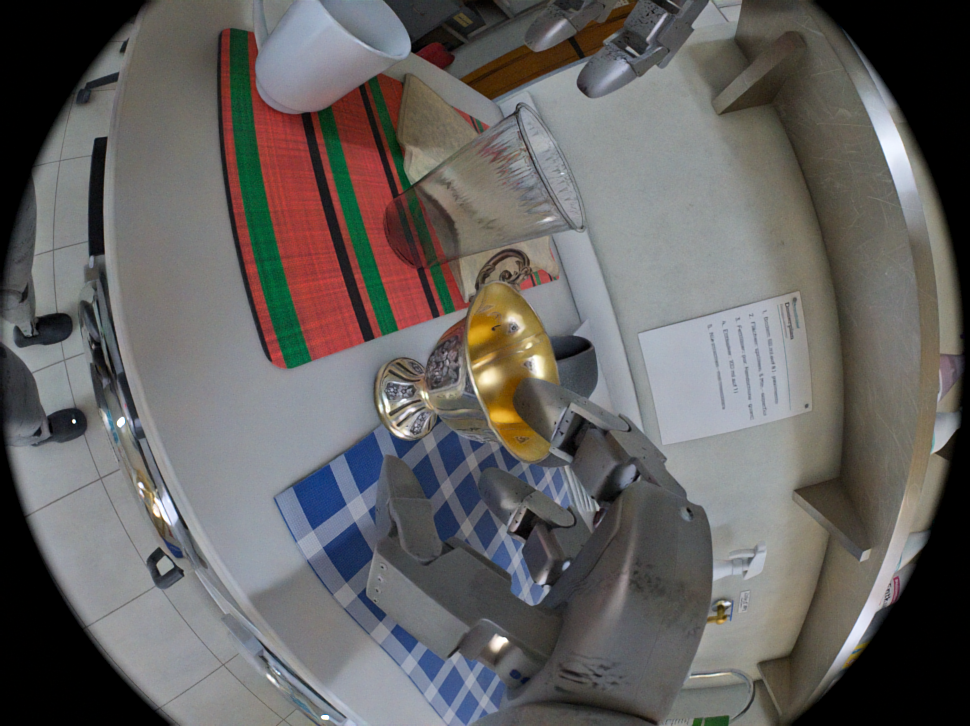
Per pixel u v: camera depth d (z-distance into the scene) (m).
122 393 0.158
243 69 0.155
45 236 0.400
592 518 0.475
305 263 0.189
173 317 0.122
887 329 0.243
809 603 0.483
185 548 0.279
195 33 0.118
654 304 0.560
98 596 0.359
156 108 0.108
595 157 0.537
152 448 0.116
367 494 0.191
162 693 0.350
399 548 0.093
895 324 0.222
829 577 0.402
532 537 0.164
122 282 0.101
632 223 0.542
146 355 0.108
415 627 0.087
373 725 0.130
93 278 0.296
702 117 0.432
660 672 0.054
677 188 0.491
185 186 0.129
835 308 0.401
